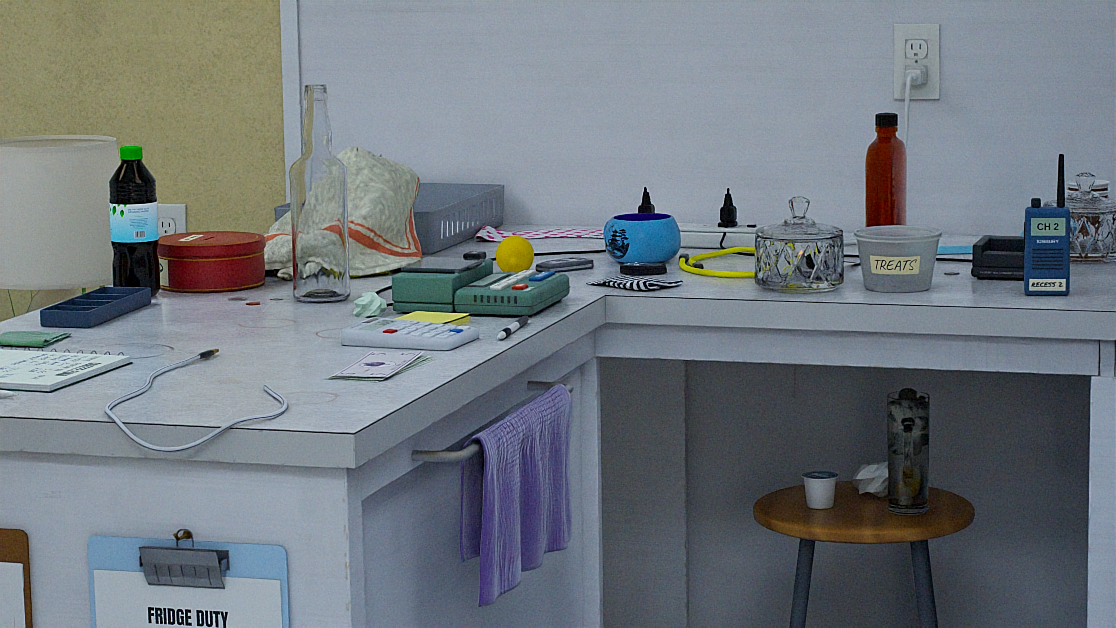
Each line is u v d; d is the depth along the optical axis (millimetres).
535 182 4465
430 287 3595
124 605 3000
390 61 4504
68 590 3027
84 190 4038
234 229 4631
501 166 4477
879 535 3804
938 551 4368
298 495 2929
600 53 4400
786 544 4439
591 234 4327
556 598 3726
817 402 4387
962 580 4364
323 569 2934
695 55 4355
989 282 3802
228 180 4620
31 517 3026
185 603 2979
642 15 4370
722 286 3804
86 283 4038
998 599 4352
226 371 3232
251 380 3173
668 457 4447
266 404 3033
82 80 4669
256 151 4597
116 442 2959
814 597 4439
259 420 2947
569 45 4412
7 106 4717
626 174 4419
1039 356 3614
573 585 3800
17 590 3036
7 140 4163
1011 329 3598
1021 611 4344
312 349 3367
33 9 4674
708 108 4363
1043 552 4319
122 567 2995
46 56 4681
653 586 4489
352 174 4003
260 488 2941
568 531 3459
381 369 3207
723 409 4434
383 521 3088
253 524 2950
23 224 4024
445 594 3295
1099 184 4081
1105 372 3592
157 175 4656
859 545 4404
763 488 4435
